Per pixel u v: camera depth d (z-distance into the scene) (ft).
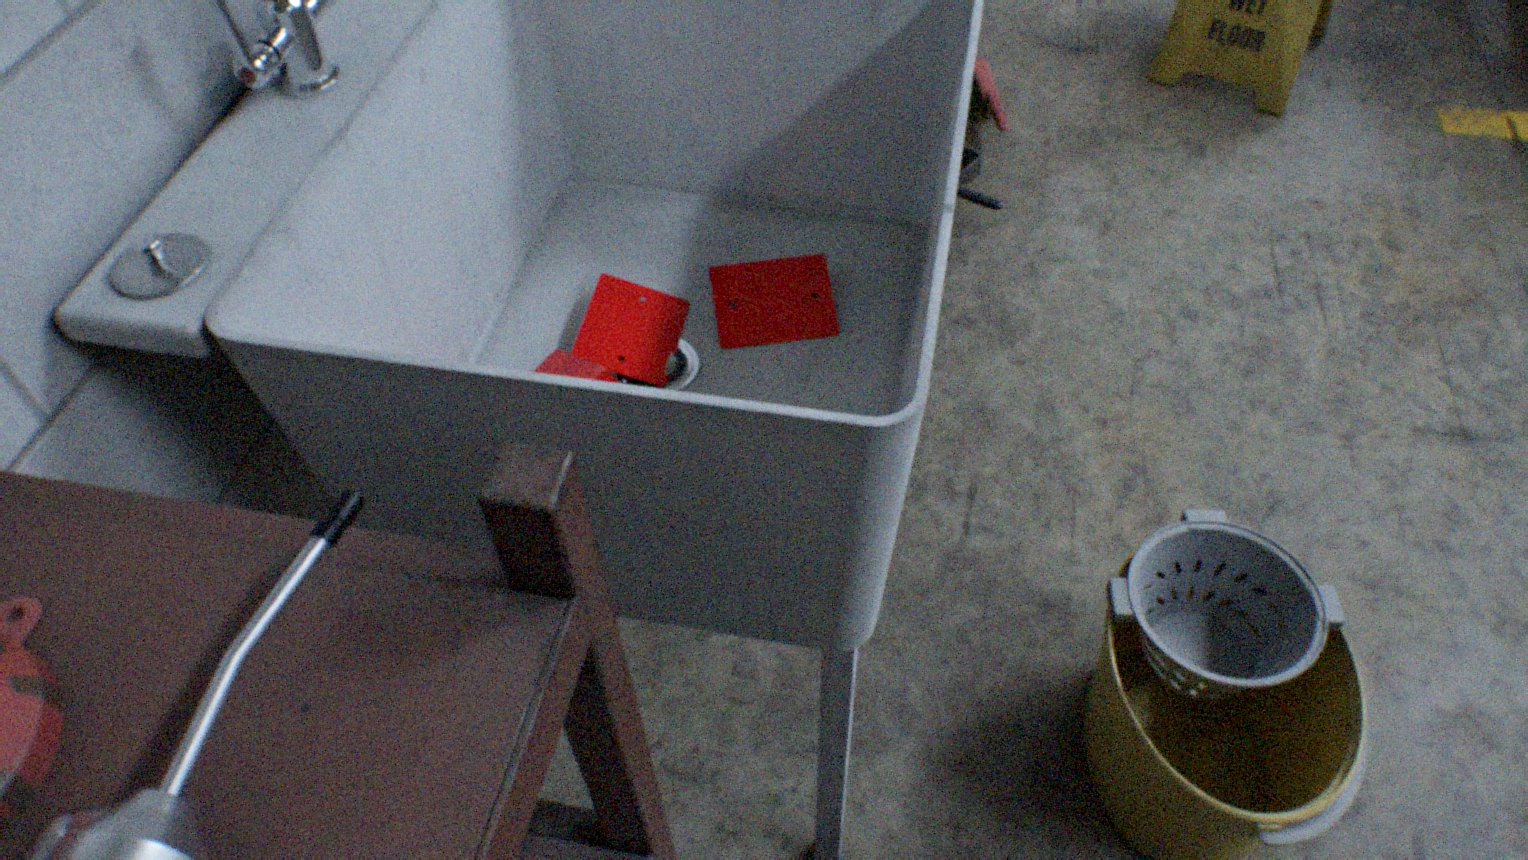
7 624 1.941
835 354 3.819
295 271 2.844
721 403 2.333
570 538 1.875
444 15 3.456
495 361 3.840
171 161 2.926
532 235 4.250
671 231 4.265
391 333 3.328
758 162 4.225
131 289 2.586
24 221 2.491
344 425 2.697
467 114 3.662
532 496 1.778
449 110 3.543
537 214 4.290
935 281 2.558
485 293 3.917
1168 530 4.423
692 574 2.960
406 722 1.813
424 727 1.807
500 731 1.799
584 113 4.223
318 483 3.849
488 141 3.828
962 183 7.298
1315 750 4.257
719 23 3.847
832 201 4.286
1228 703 4.929
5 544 2.065
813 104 4.000
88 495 2.218
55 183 2.562
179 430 3.100
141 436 2.954
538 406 2.466
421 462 2.767
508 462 1.824
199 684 1.868
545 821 3.091
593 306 3.855
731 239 4.225
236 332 2.514
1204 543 4.469
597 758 2.512
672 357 3.816
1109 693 4.264
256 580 1.999
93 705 1.848
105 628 1.943
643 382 3.756
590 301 3.870
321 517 3.898
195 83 2.976
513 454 1.835
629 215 4.334
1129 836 4.513
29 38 2.439
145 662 1.897
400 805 1.724
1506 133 7.577
